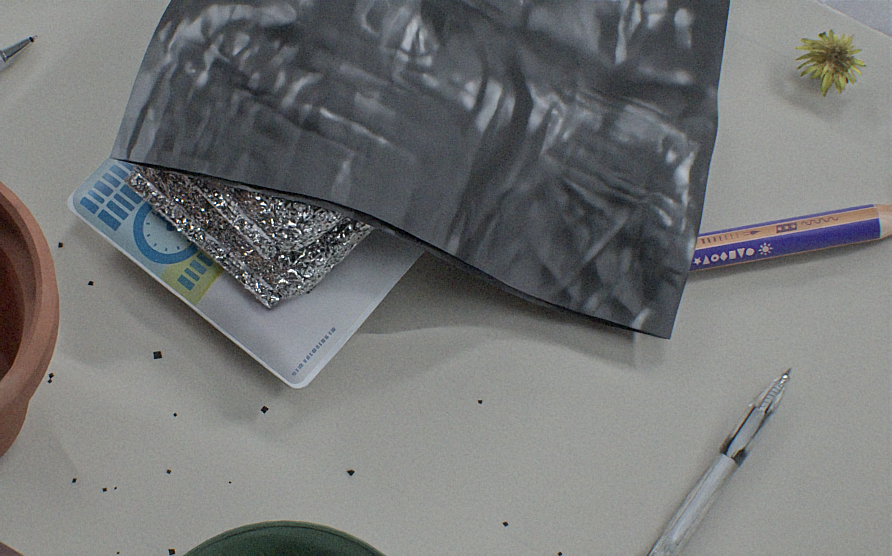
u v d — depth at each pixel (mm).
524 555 954
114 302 996
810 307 993
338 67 958
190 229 972
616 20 1039
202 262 978
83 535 958
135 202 989
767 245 989
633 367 984
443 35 972
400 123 955
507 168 973
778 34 1042
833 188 1014
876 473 966
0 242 913
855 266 1000
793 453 969
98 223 989
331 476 967
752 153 1020
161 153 954
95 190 993
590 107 998
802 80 1033
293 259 958
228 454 971
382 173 949
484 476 967
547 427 974
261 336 968
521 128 977
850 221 992
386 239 982
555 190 986
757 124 1025
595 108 998
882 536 956
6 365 979
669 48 1034
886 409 976
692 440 972
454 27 978
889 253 1002
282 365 965
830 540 956
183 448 972
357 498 963
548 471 967
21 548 957
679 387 980
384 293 978
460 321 992
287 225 944
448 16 980
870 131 1024
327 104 953
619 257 984
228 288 974
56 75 1036
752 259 992
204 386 982
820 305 994
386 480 966
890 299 994
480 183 968
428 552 955
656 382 981
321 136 949
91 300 997
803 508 961
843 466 967
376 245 981
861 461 968
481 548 955
